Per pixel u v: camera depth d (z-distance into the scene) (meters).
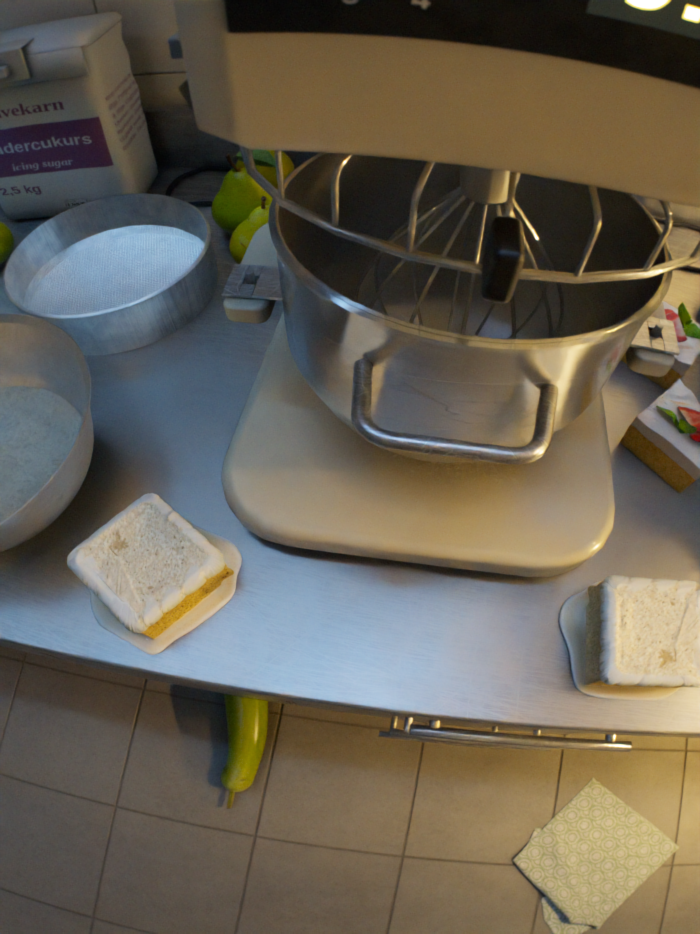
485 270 0.182
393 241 0.302
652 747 1.200
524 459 0.270
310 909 1.056
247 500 0.442
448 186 0.385
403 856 1.112
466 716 0.417
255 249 0.396
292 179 0.312
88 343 0.551
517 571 0.434
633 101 0.120
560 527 0.431
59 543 0.479
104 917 1.032
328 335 0.298
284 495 0.443
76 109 0.517
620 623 0.397
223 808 1.158
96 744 1.215
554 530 0.430
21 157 0.573
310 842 1.126
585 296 0.399
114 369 0.560
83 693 1.267
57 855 1.093
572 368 0.280
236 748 1.152
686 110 0.118
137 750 1.212
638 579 0.413
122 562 0.421
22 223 0.680
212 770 1.196
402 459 0.456
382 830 1.138
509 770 1.191
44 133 0.545
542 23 0.104
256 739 1.160
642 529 0.483
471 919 1.039
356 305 0.263
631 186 0.147
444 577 0.466
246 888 1.077
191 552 0.423
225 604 0.457
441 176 0.377
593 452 0.459
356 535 0.430
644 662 0.384
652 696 0.417
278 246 0.284
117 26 0.485
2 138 0.545
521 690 0.425
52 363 0.487
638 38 0.101
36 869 1.074
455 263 0.203
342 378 0.324
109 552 0.424
